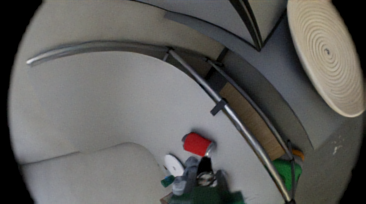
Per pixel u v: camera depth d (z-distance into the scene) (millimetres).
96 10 156
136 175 827
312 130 96
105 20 219
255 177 267
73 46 166
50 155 284
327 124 63
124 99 517
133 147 1017
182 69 773
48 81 126
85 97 331
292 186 212
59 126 264
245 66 796
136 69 412
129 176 783
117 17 243
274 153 470
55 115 219
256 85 763
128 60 364
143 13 297
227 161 353
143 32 379
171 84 459
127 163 864
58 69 149
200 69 906
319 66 64
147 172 905
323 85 59
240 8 55
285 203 148
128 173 799
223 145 358
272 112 692
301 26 58
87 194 401
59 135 344
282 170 454
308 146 415
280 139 447
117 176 717
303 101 111
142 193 723
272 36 127
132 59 369
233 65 879
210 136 396
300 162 380
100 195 483
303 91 109
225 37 207
